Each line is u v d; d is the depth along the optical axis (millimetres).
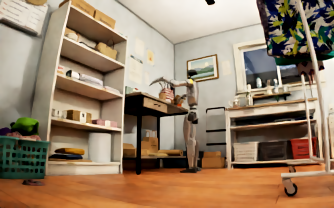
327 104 2816
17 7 1766
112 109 2501
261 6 1257
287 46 1063
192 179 1804
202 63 4078
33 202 698
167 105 2913
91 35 2478
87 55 2207
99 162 2042
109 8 2954
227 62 3826
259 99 3407
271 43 1120
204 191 1172
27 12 1865
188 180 1734
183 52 4365
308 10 1021
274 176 1687
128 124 3063
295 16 1069
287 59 1299
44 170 1385
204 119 3851
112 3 3016
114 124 2301
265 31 1232
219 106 3752
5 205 589
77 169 1837
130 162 2993
